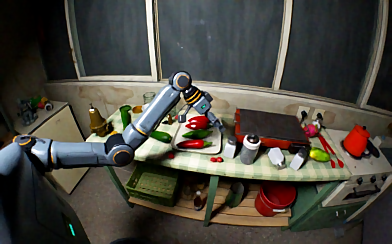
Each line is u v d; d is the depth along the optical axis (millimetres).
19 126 849
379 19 392
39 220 133
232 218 1024
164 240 996
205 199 1181
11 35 704
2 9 476
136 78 1005
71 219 255
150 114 473
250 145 570
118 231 1016
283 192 1059
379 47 472
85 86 1123
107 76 1044
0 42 602
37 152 285
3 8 482
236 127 741
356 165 536
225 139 776
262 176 582
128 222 1102
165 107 484
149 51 884
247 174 591
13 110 909
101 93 1124
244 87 920
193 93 502
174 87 474
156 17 805
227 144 646
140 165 1330
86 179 1434
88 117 1325
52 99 1344
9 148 185
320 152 579
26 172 172
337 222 779
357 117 747
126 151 453
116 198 1294
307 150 608
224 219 1022
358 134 561
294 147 619
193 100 508
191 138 781
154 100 477
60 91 1237
